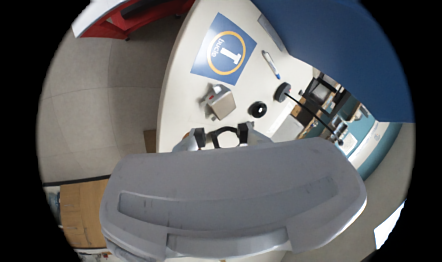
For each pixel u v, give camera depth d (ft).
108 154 2.278
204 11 0.249
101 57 0.850
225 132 1.022
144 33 1.186
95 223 0.973
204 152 0.243
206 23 0.300
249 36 0.443
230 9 0.279
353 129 3.485
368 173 2.525
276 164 0.199
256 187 0.167
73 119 0.884
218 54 0.450
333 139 4.087
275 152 0.224
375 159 2.197
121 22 0.491
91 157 1.762
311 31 0.263
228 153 0.234
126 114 2.143
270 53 0.617
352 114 3.061
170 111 0.528
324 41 0.260
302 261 2.146
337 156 0.177
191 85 0.500
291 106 1.796
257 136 0.320
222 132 0.965
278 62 0.734
